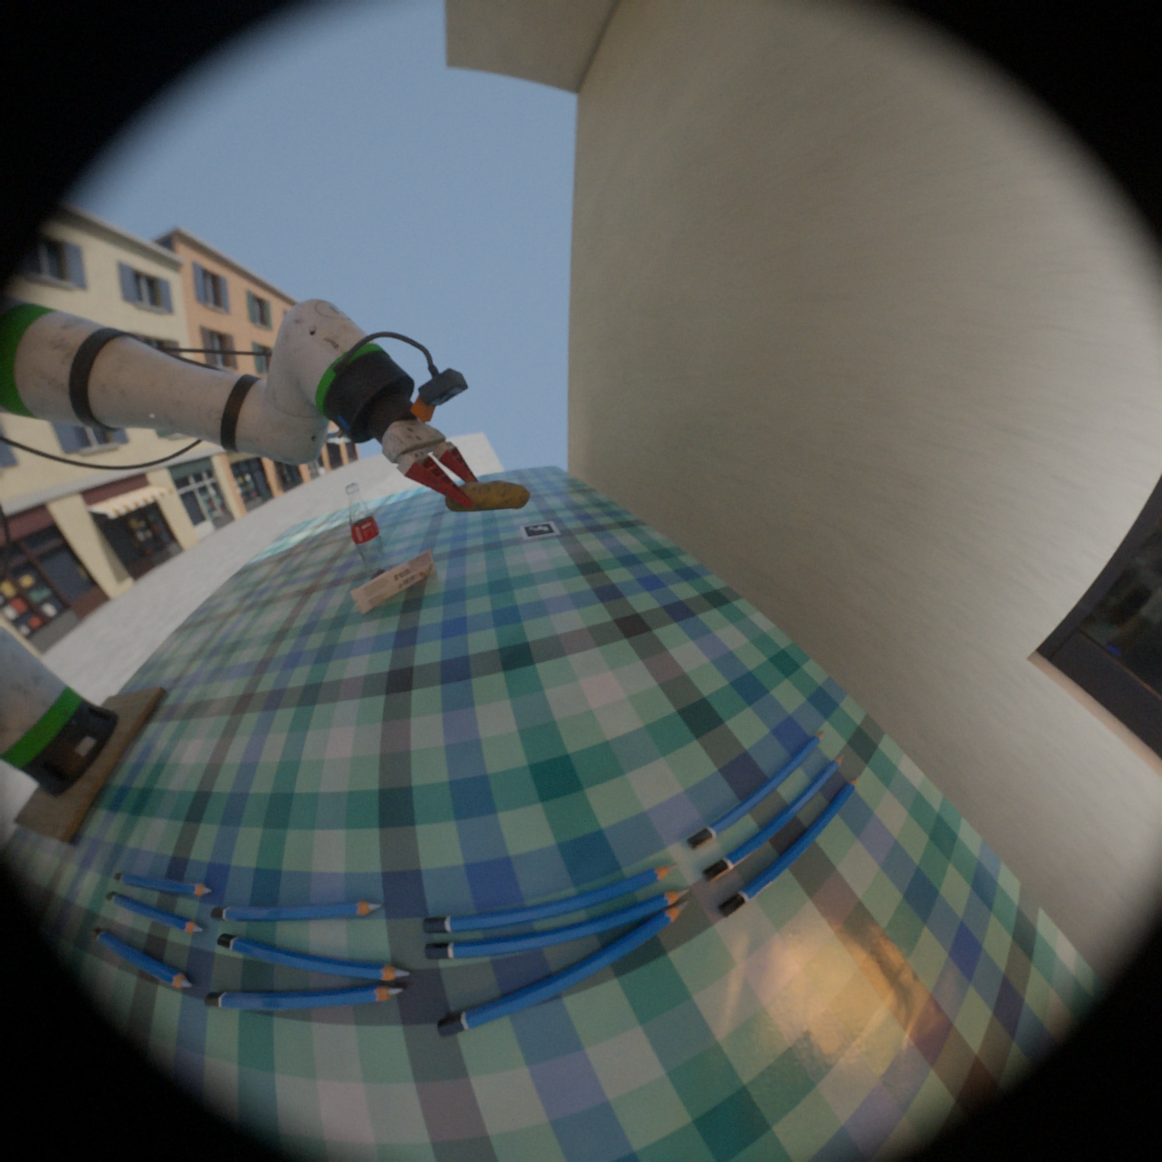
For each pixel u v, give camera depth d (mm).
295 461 208
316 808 103
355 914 51
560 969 56
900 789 110
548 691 246
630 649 293
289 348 102
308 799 105
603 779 176
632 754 194
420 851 107
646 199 269
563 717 223
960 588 137
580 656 284
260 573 398
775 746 185
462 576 404
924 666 181
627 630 318
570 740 204
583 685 253
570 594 373
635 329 559
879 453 203
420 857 103
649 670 269
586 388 944
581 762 188
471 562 439
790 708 215
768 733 197
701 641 302
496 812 146
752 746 189
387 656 258
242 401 106
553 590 380
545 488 816
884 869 65
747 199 135
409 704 213
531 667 269
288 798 97
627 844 131
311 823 91
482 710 222
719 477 499
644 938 70
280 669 202
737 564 512
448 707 219
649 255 378
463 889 92
